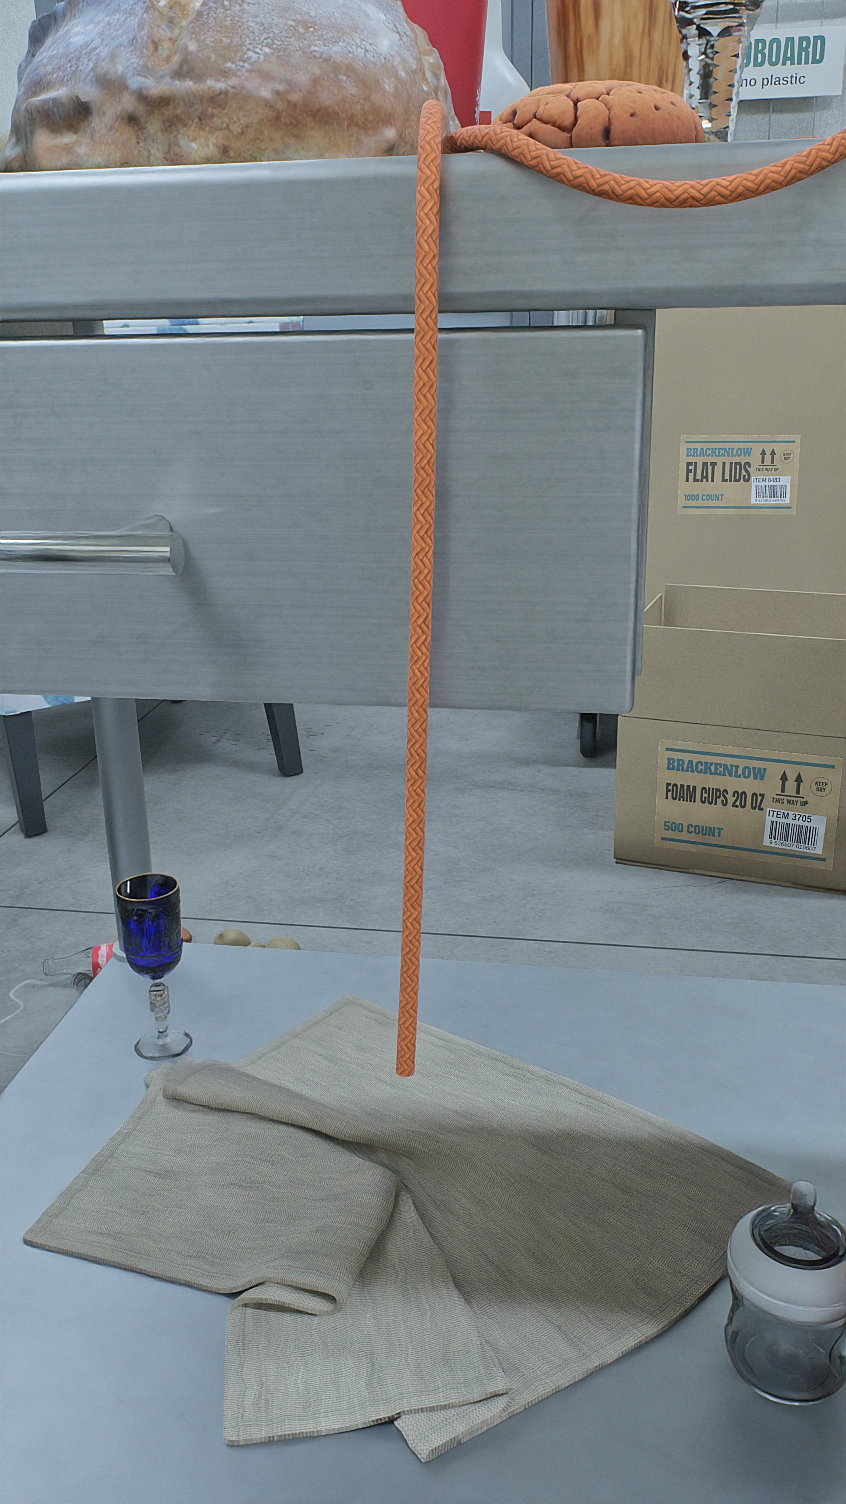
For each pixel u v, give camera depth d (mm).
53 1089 1049
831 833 1890
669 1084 1036
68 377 373
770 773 1896
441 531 369
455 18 572
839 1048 1079
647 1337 781
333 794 2356
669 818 1980
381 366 356
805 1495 680
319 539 376
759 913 1868
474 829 2186
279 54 422
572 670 377
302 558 379
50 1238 875
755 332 2572
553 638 374
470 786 2378
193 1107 1000
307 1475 699
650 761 1962
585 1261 832
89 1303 823
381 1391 737
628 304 338
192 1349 785
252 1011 1157
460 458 361
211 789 2394
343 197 339
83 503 385
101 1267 853
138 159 430
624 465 354
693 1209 888
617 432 351
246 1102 974
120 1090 1045
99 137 430
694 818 1964
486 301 343
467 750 2568
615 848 2032
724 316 2577
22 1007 1663
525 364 349
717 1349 775
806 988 1173
